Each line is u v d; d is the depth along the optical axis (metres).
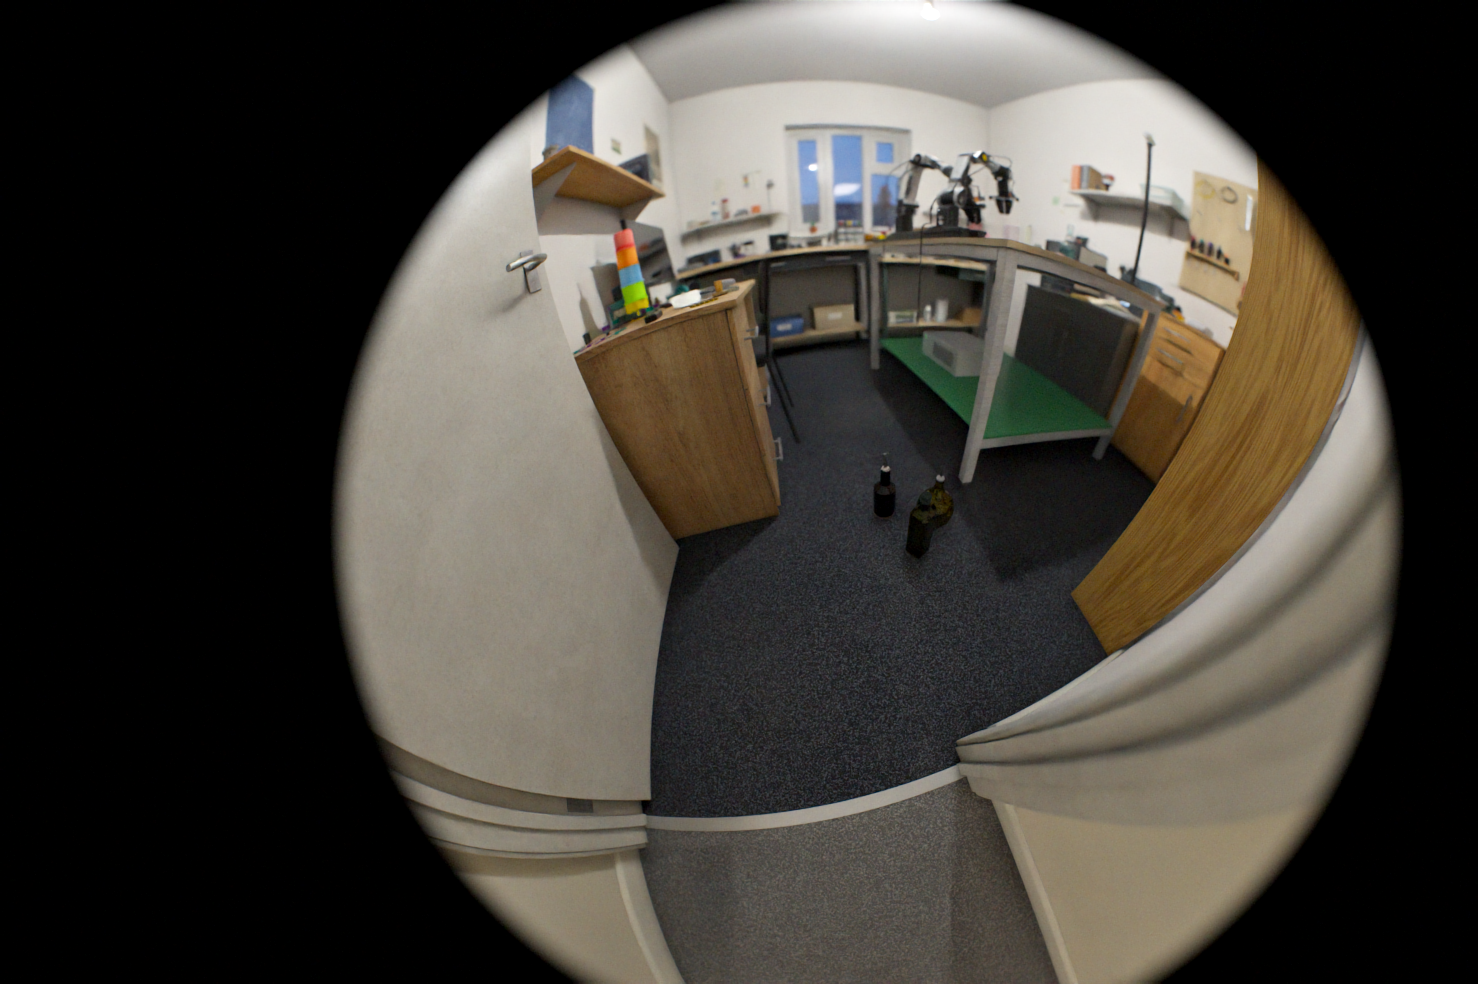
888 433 1.469
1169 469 0.459
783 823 0.480
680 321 0.548
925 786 0.542
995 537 1.026
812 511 1.123
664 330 0.554
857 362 2.193
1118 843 0.162
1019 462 1.318
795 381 1.969
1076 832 0.241
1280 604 0.055
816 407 1.678
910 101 0.926
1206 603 0.273
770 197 1.508
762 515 1.095
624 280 0.619
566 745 0.306
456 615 0.162
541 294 0.288
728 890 0.341
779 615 0.848
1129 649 0.595
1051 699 0.594
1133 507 1.122
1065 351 1.439
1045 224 1.414
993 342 0.765
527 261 0.186
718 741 0.604
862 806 0.515
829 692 0.705
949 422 1.546
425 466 0.114
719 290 0.701
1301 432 0.136
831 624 0.831
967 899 0.337
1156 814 0.102
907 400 1.719
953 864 0.407
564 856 0.154
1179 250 0.647
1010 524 1.065
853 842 0.458
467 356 0.156
